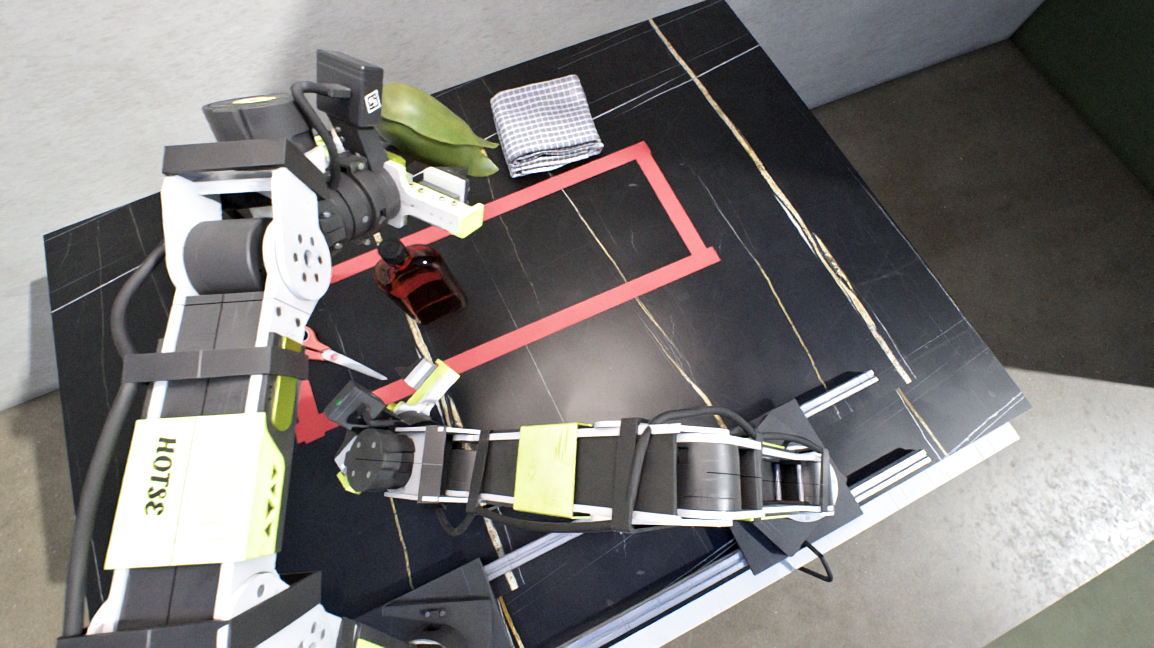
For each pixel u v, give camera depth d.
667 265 0.798
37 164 0.924
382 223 0.393
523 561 0.634
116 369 0.729
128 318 0.756
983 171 1.927
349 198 0.359
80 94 0.849
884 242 0.818
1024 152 1.961
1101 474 1.550
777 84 0.926
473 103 0.900
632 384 0.733
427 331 0.756
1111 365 1.671
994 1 1.837
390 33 0.994
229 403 0.250
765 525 0.633
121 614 0.218
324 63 0.326
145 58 0.844
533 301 0.774
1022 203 1.881
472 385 0.729
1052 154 1.961
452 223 0.403
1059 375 1.657
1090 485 1.538
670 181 0.851
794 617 1.409
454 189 0.421
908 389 0.736
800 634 1.395
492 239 0.809
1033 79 2.091
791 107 0.908
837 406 0.726
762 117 0.899
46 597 1.393
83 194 1.022
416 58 1.071
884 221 0.831
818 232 0.822
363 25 0.957
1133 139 1.894
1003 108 2.034
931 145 1.964
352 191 0.363
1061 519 1.504
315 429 0.705
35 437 1.541
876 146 1.957
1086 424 1.602
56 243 0.797
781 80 0.929
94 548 0.648
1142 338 1.705
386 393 0.723
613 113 0.897
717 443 0.329
